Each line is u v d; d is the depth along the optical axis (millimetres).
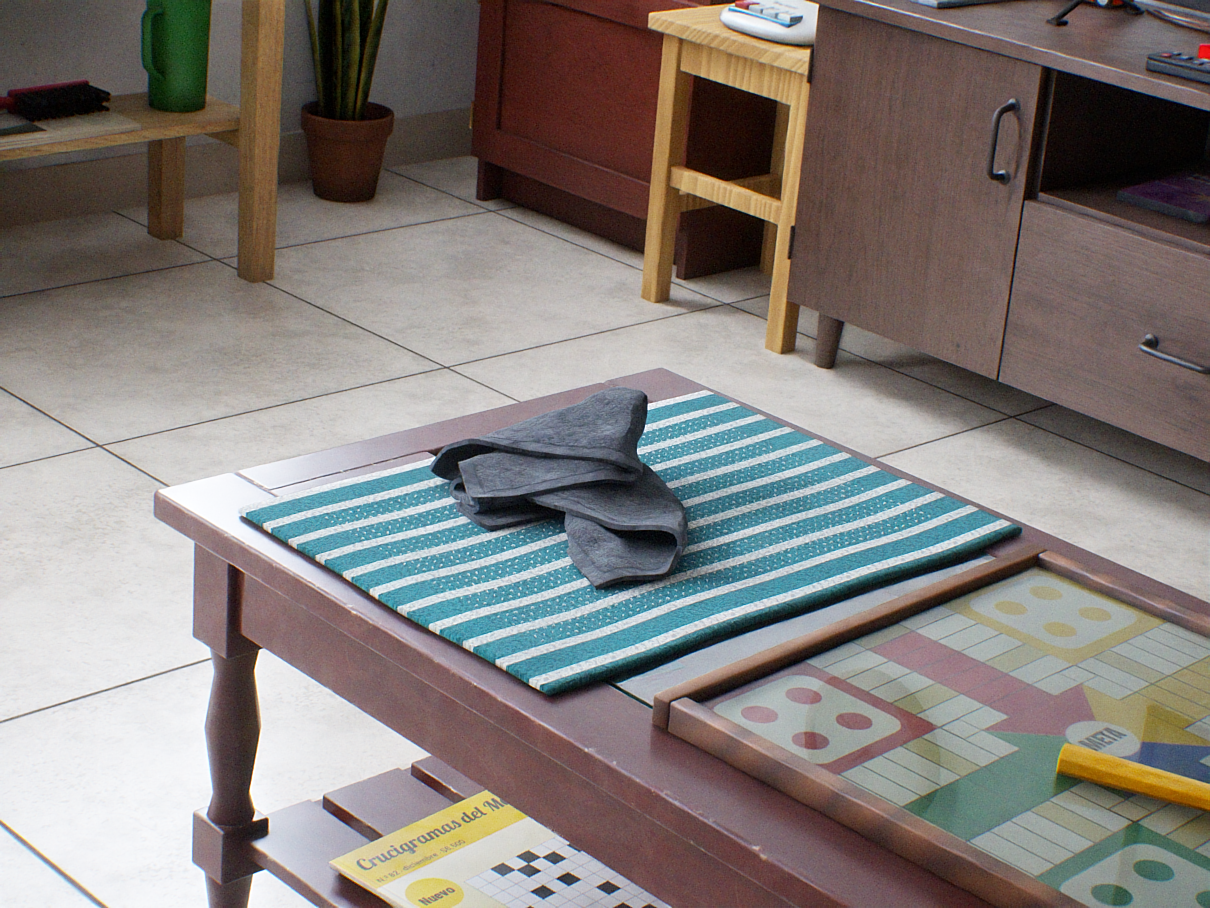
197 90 3720
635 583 1804
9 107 3578
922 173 3350
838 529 1927
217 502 1889
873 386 3569
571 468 1905
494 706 1634
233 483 1926
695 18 3689
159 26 3670
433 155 4520
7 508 2924
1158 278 3101
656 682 1855
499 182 4313
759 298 3913
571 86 4055
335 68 4175
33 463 3057
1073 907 1396
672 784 1537
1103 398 3200
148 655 2601
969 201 3299
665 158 3763
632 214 3996
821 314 3594
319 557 1797
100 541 2858
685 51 3698
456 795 2088
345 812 2045
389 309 3718
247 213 3753
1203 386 3083
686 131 3868
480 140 4240
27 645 2600
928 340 3400
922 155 3343
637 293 3887
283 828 2008
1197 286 3060
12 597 2703
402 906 1889
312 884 1933
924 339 3405
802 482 2009
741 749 1555
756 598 1793
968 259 3320
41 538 2853
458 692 1661
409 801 2065
